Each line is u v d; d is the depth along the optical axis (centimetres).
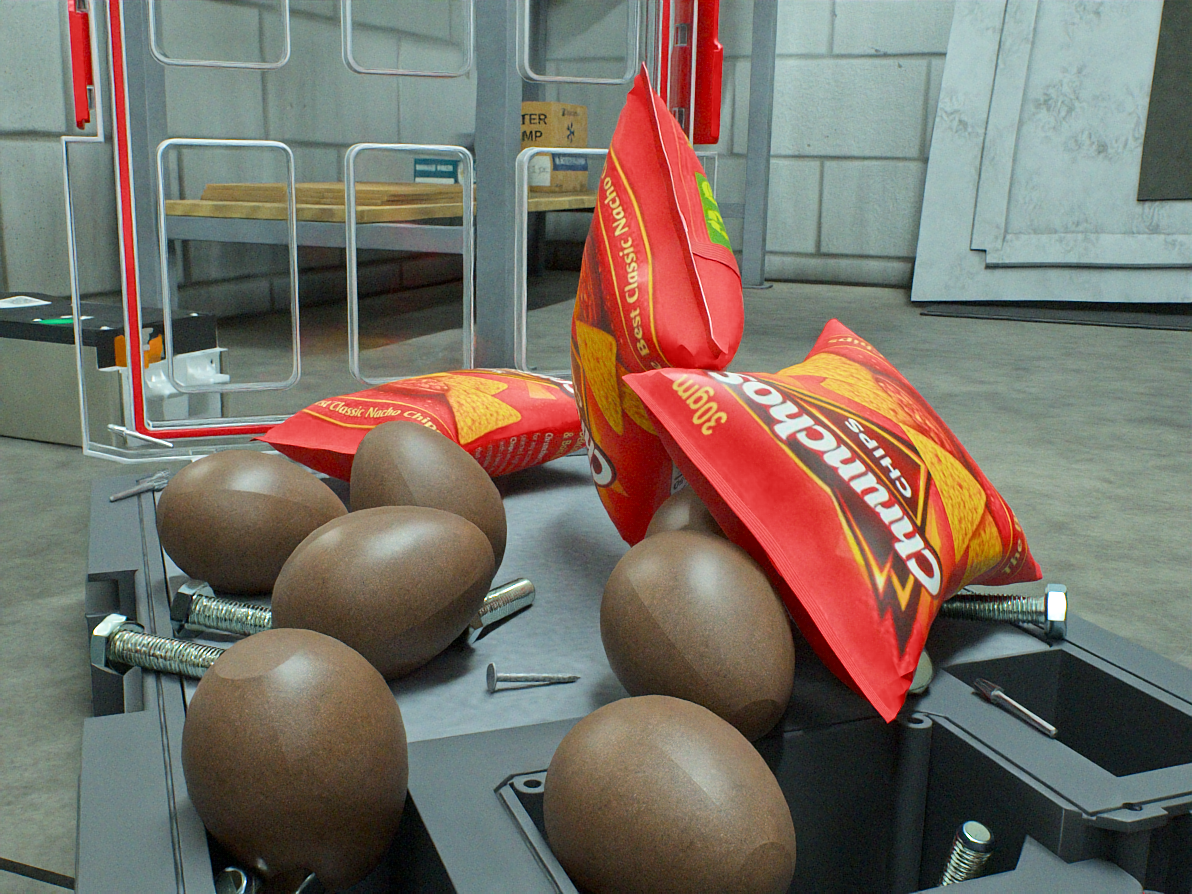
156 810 34.3
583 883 31.7
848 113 259.3
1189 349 180.9
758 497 40.3
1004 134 224.4
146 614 48.9
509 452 65.6
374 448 49.0
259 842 31.9
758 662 37.0
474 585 42.6
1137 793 36.4
